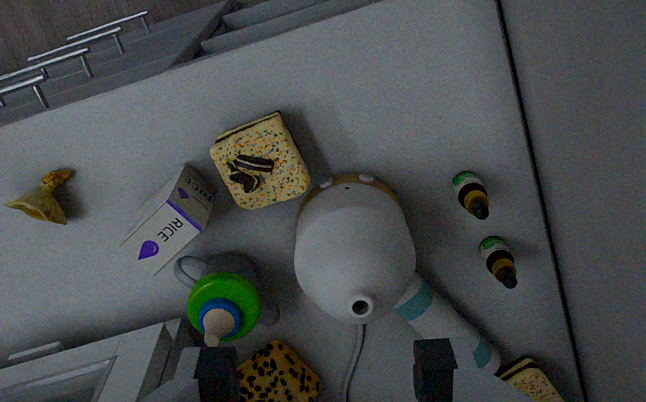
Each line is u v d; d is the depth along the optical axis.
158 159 0.719
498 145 0.718
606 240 0.555
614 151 0.470
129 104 0.697
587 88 0.487
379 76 0.689
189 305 0.698
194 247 0.758
